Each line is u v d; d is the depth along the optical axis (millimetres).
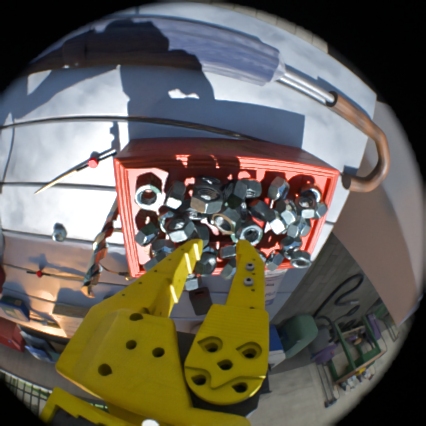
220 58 114
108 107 164
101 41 90
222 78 158
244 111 179
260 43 103
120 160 132
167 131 186
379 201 608
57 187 204
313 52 130
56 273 278
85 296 311
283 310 1693
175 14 108
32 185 197
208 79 158
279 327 1890
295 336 1644
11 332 1481
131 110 170
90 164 184
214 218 149
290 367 2025
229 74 134
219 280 311
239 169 150
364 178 211
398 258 519
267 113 180
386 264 597
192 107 174
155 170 145
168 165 138
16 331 1564
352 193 791
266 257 183
